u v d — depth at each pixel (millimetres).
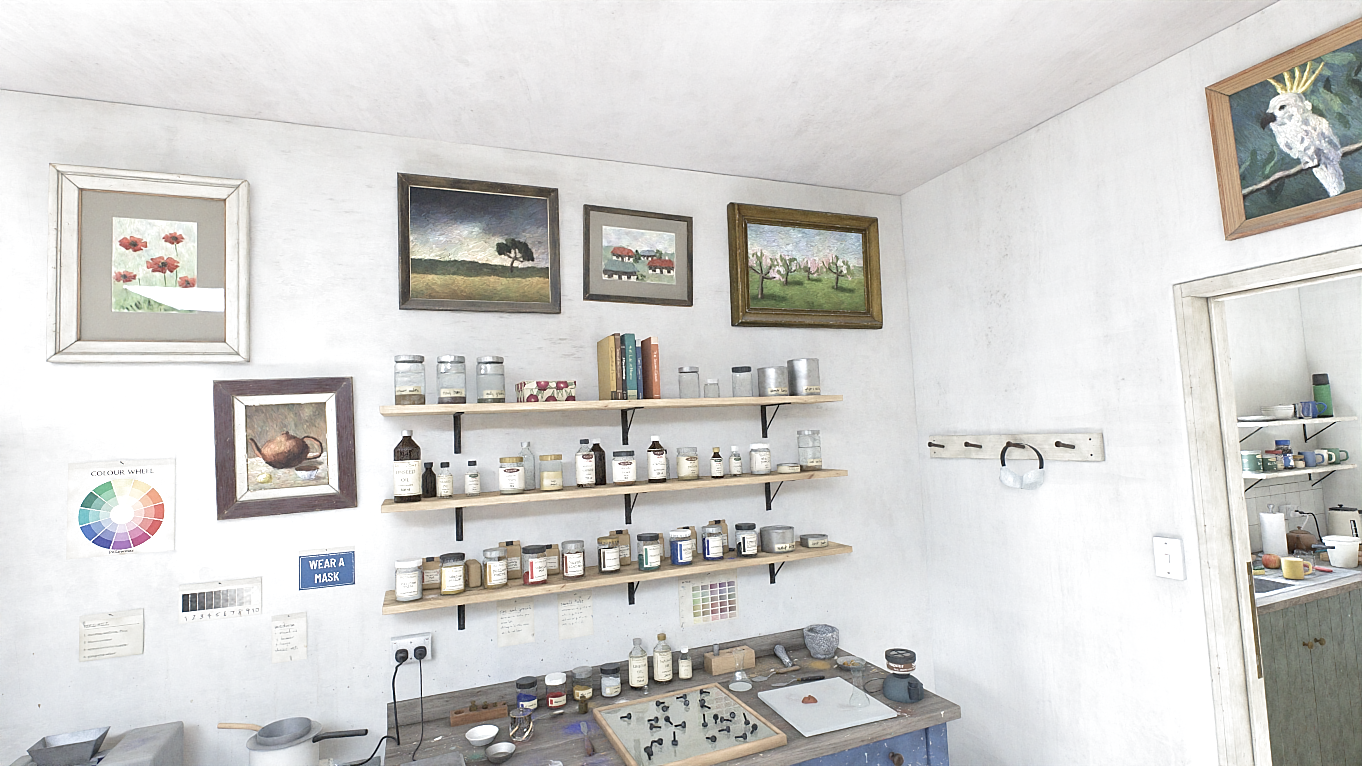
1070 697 2167
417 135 2127
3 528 1672
